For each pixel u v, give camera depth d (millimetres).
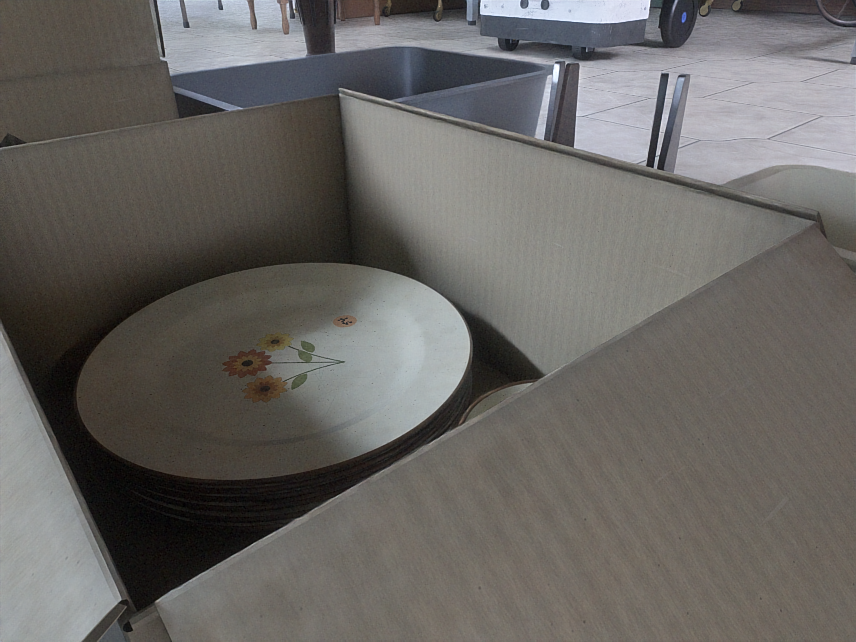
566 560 160
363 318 498
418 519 150
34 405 169
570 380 187
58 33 535
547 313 443
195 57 2067
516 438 170
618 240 373
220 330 485
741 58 1903
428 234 520
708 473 192
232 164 516
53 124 561
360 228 603
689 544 177
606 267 387
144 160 470
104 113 583
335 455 342
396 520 147
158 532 373
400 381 419
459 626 142
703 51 2037
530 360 474
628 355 201
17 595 130
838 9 2949
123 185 468
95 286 484
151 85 600
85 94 568
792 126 1193
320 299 519
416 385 402
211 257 536
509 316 476
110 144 451
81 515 136
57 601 124
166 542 366
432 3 3433
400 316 485
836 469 215
